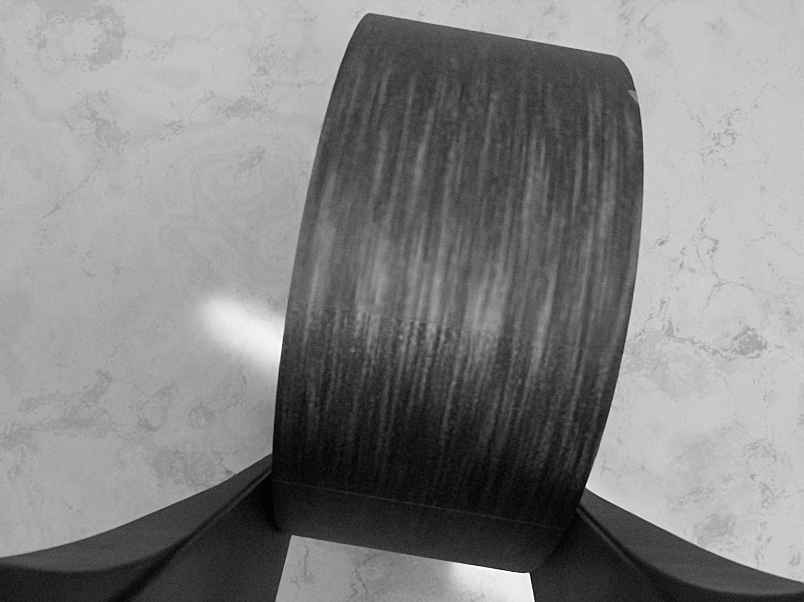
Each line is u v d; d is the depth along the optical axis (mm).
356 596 197
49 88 207
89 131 206
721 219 208
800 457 203
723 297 206
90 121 206
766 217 209
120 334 201
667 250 207
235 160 206
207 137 207
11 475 197
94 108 206
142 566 67
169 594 72
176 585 74
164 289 203
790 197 209
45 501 197
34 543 196
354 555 198
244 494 100
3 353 200
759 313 206
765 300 206
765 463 202
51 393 199
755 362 205
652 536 85
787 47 213
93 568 59
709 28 213
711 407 203
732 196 209
